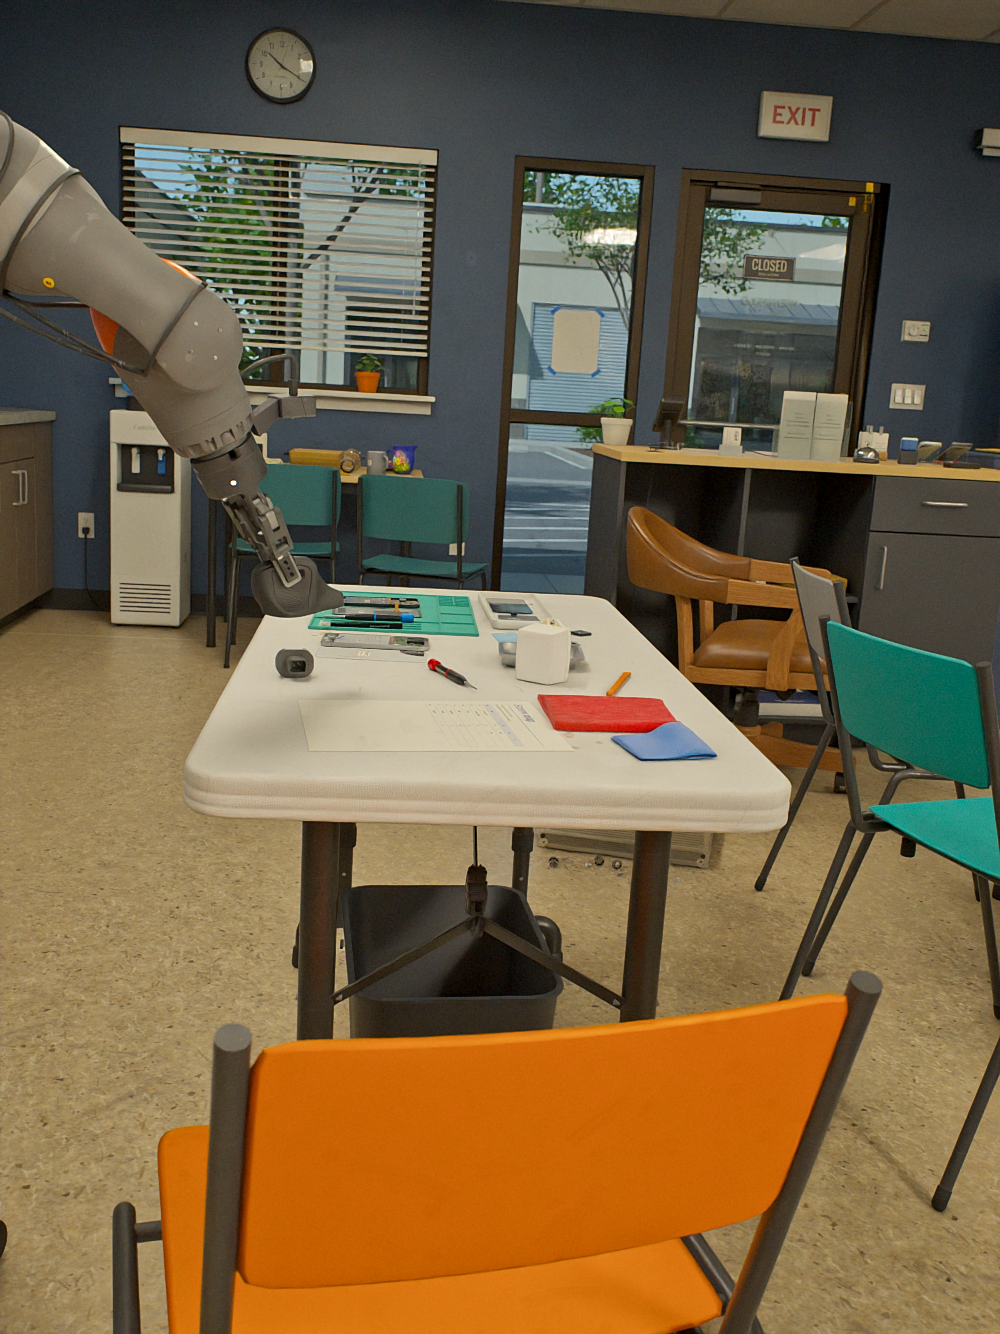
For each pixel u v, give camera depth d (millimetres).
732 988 2506
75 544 5973
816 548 4653
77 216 1218
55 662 4937
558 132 5751
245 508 1426
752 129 5813
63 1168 1821
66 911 2682
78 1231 1690
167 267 1262
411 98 5673
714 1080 720
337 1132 667
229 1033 633
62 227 1211
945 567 4197
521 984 1839
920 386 6118
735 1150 763
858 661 1961
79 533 5958
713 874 3110
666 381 6039
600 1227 760
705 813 1262
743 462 4071
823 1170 1923
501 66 5674
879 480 4117
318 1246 711
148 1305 1563
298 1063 639
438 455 6015
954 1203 1860
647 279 5918
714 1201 784
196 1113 1976
